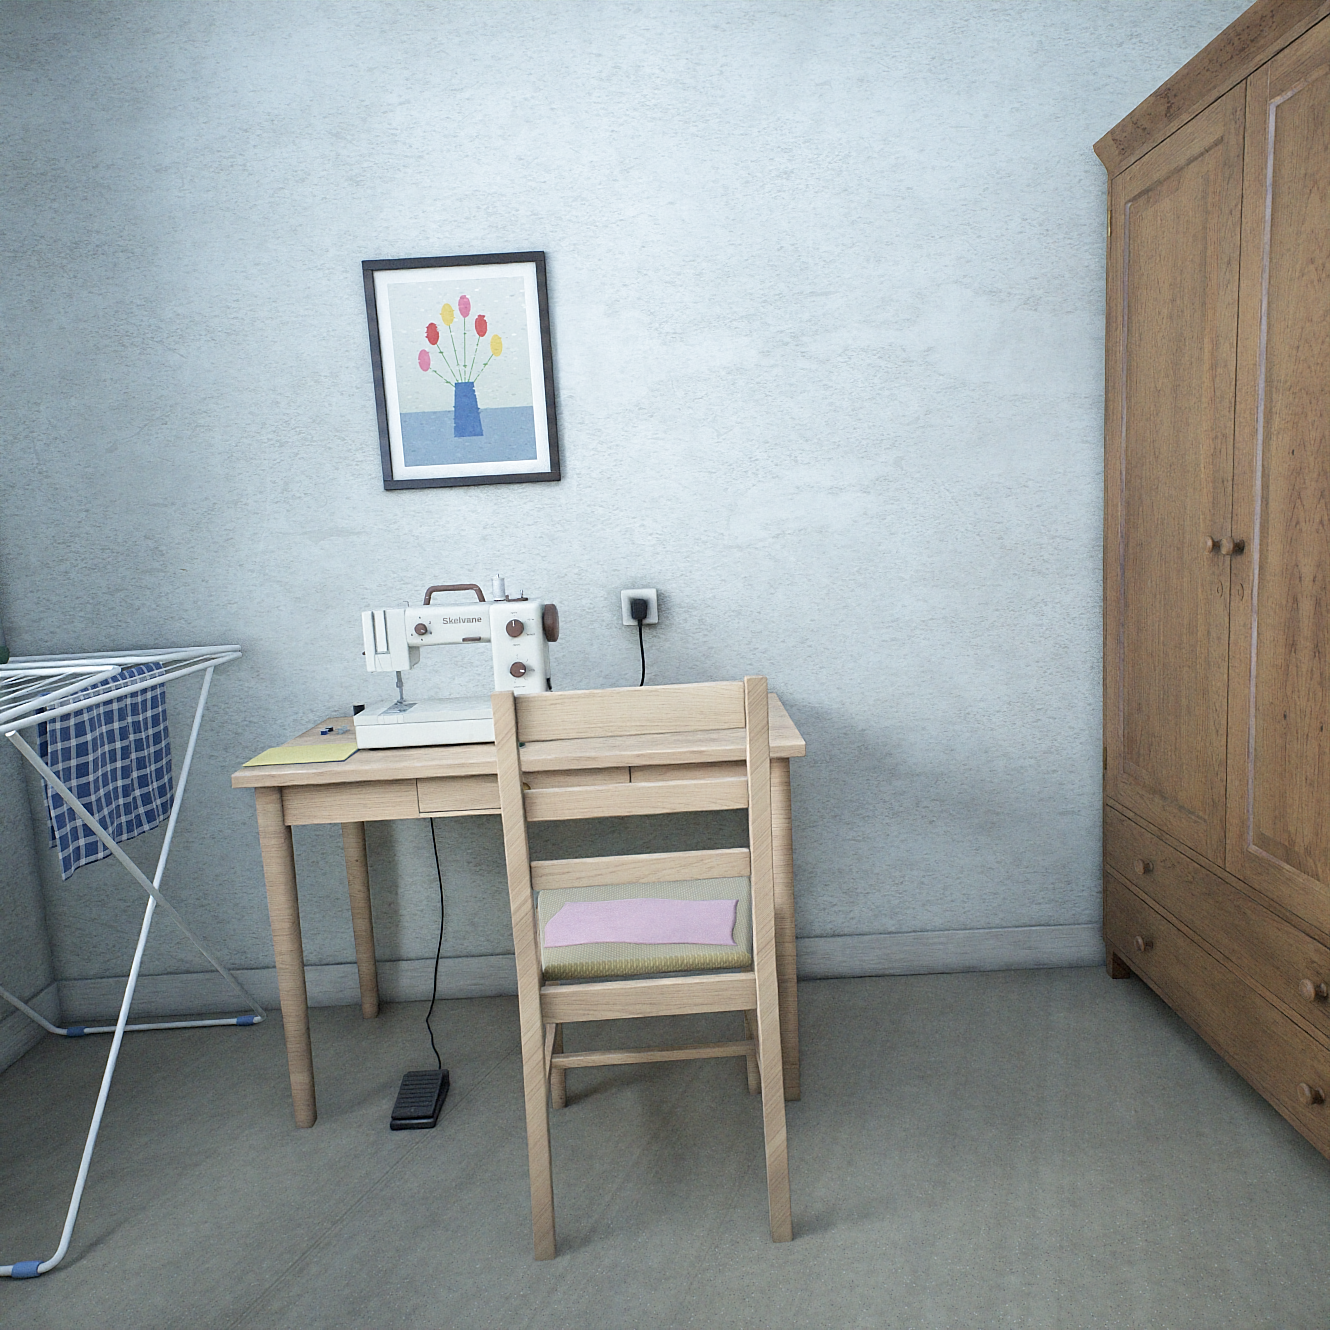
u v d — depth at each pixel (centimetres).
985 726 253.4
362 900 250.5
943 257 237.8
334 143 234.6
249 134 234.4
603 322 239.9
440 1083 214.3
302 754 209.6
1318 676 165.5
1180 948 216.7
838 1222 173.5
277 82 232.8
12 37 231.8
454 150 234.7
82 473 245.1
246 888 259.6
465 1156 197.3
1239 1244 164.5
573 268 238.3
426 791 200.4
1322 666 164.3
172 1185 194.6
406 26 231.1
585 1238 173.1
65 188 236.2
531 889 164.7
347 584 248.7
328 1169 196.1
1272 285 173.2
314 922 260.9
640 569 248.1
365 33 231.4
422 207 236.5
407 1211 182.7
